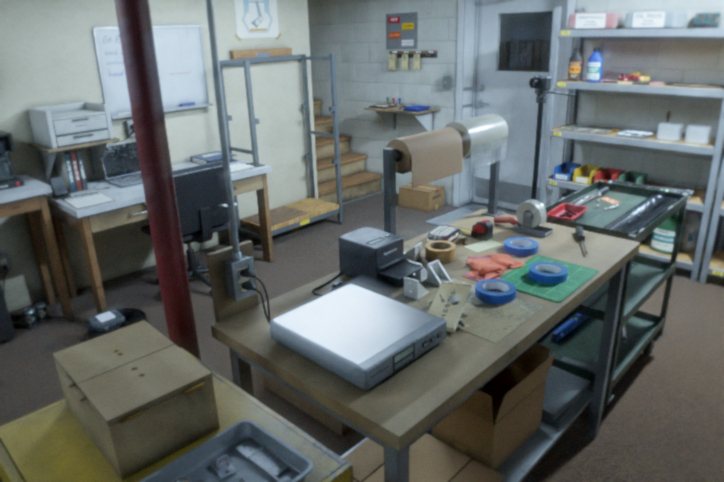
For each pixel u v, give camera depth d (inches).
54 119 124.39
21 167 134.52
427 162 72.58
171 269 55.17
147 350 43.42
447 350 53.14
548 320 58.63
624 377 105.37
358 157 238.07
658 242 151.67
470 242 80.54
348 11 226.40
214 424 41.56
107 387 38.75
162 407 37.96
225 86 171.60
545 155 164.86
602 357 84.48
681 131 152.60
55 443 40.63
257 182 156.32
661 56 150.89
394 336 51.16
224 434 39.82
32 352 120.55
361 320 54.22
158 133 50.80
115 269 158.67
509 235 82.82
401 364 49.71
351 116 241.76
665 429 90.78
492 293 62.12
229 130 172.69
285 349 54.22
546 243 79.21
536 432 80.42
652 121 157.34
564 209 97.14
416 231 189.10
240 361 60.02
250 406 44.56
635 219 89.23
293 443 40.28
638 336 104.68
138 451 37.38
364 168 243.79
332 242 181.43
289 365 51.52
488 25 193.58
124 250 159.43
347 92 239.50
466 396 48.45
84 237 124.89
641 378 104.79
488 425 70.67
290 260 167.76
